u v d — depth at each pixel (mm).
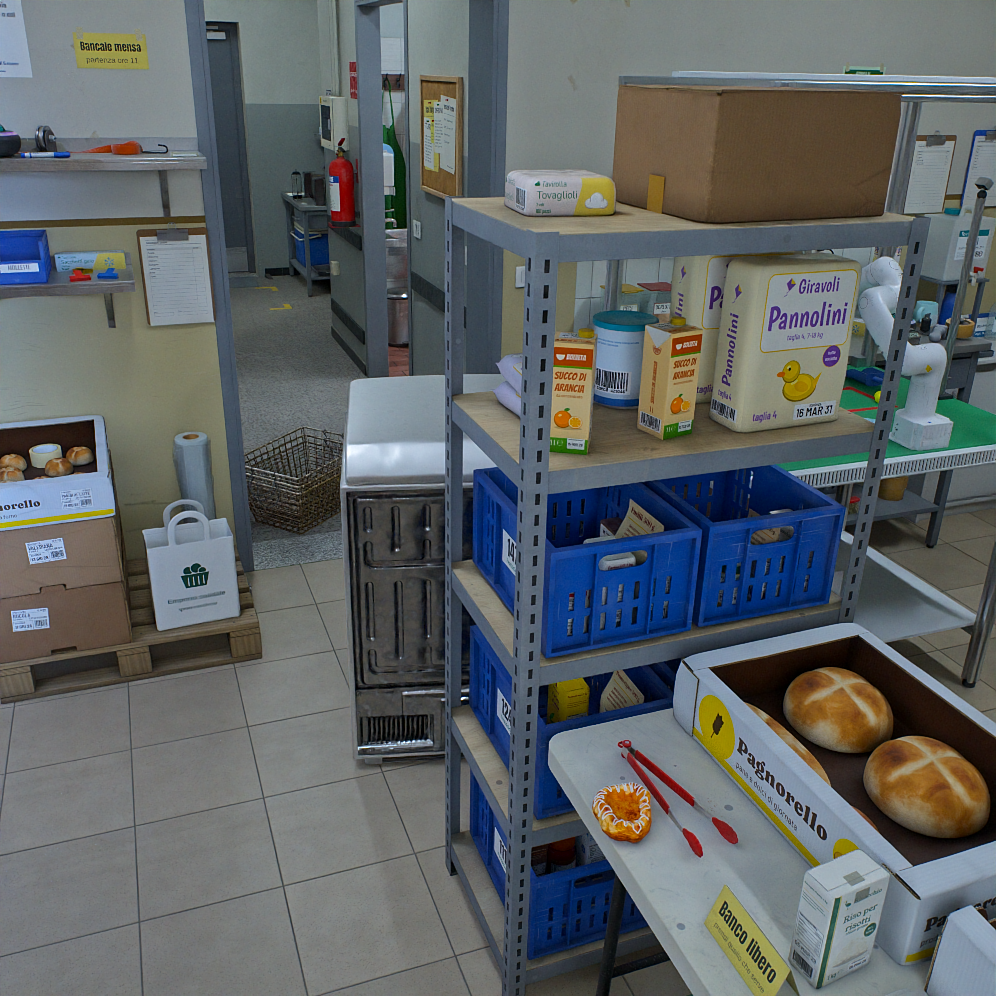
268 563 3922
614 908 1789
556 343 1603
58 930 2255
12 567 2885
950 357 3134
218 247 3346
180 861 2456
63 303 3250
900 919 1300
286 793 2692
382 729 2755
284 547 4054
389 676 2678
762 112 1527
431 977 2158
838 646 1912
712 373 1923
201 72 3124
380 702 2717
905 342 1755
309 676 3207
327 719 2999
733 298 1740
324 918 2301
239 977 2149
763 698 1873
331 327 7175
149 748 2856
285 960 2192
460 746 2194
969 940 1196
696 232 1527
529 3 3397
